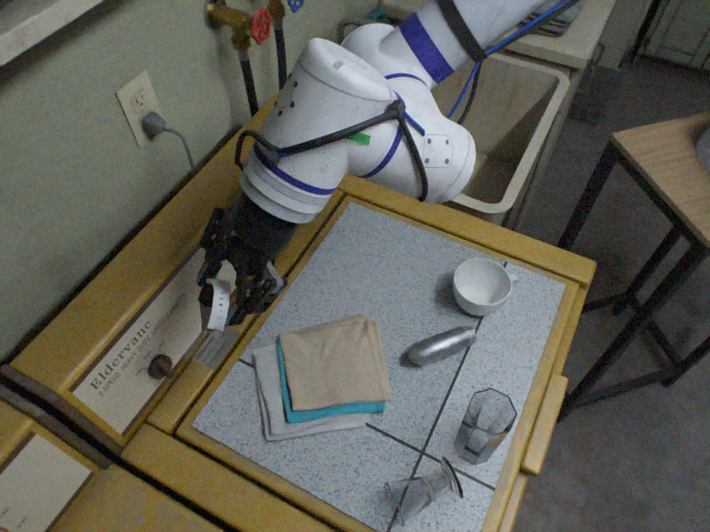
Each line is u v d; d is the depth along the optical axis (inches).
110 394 29.70
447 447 31.34
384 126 21.39
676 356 69.35
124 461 31.47
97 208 35.58
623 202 92.15
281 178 21.46
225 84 42.82
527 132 63.29
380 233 40.81
